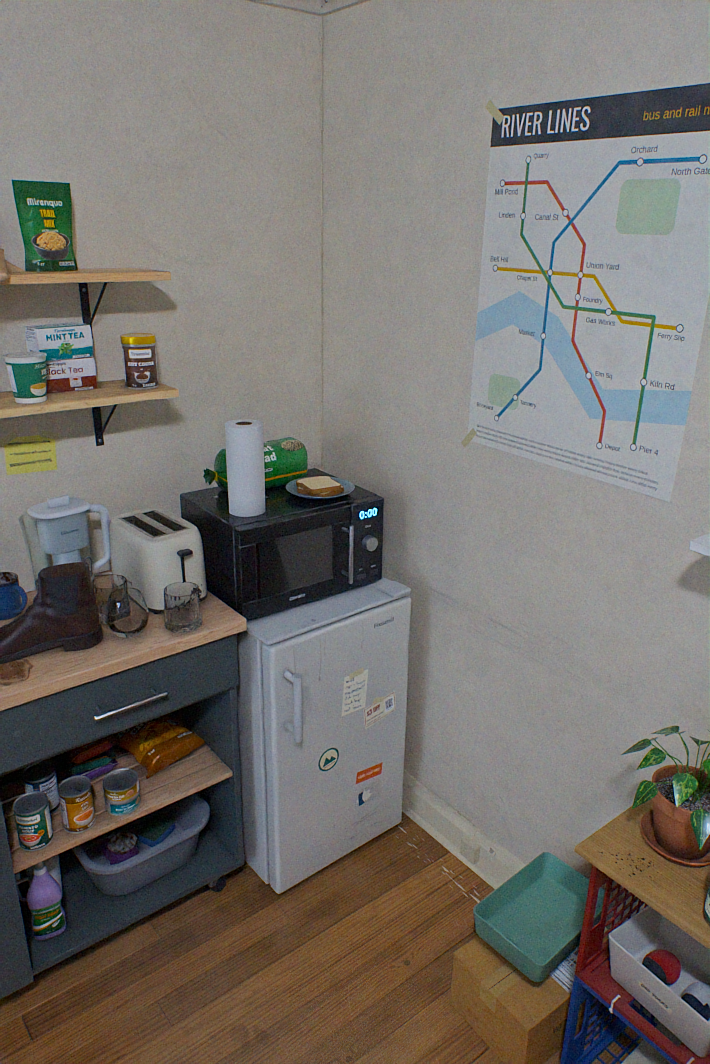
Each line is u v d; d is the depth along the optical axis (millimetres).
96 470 2095
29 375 1737
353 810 2283
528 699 2040
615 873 1446
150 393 1904
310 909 2190
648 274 1526
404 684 2265
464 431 2019
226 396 2274
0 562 2008
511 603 2016
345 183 2183
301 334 2371
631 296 1564
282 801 2078
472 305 1907
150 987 1956
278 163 2161
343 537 2080
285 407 2412
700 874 1446
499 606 2053
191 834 2090
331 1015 1892
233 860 2175
